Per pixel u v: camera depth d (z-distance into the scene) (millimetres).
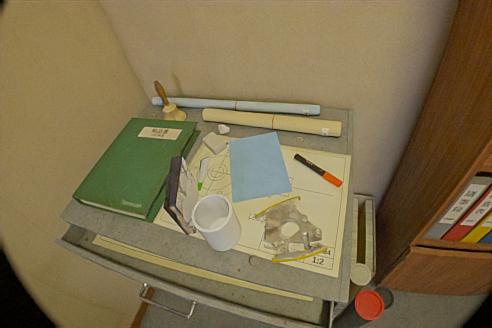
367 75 692
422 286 860
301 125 699
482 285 760
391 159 899
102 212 614
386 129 808
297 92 798
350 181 590
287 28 658
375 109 765
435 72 627
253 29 685
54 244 651
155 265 589
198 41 759
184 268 575
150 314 1053
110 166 674
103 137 819
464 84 463
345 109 775
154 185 608
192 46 778
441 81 579
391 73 667
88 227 586
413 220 677
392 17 565
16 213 542
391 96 717
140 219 586
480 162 401
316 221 531
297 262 476
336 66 698
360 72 691
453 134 498
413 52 608
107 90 818
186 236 544
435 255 649
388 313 940
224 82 849
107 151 721
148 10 723
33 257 580
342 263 462
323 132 683
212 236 451
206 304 456
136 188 608
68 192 700
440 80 585
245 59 762
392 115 763
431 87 643
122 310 925
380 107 755
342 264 461
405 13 550
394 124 785
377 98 735
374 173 979
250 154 692
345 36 631
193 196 578
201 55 794
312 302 493
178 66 852
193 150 734
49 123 630
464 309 867
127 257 610
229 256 502
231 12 666
